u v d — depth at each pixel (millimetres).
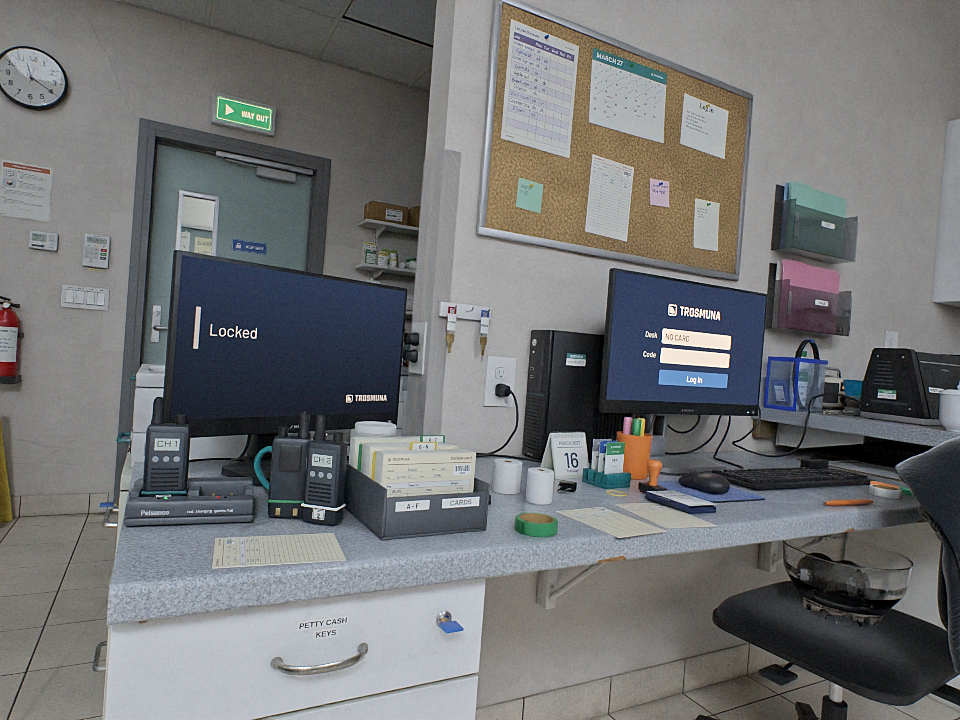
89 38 3120
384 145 3882
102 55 3150
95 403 3205
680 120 1762
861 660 1217
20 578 2348
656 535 942
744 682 1973
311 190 3744
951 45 2454
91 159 3148
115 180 3202
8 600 2159
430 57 3518
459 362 1474
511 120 1495
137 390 1255
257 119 3475
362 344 1239
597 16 1620
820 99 2077
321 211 3702
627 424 1384
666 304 1491
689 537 974
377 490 822
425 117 4005
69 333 3137
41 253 3067
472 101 1458
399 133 3925
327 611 726
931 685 1207
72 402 3157
